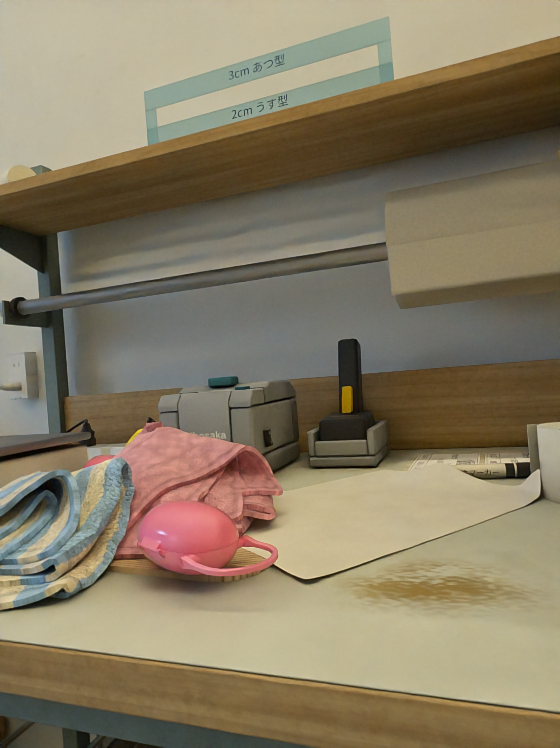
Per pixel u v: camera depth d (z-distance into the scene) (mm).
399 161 816
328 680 205
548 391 712
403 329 818
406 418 778
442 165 794
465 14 779
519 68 548
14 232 934
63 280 1044
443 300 664
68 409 993
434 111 626
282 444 693
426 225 611
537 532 360
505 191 588
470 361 785
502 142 765
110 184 770
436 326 801
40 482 360
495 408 735
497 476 533
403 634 235
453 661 211
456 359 792
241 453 456
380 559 332
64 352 1010
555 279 605
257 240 900
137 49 976
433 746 190
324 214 858
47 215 881
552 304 746
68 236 1038
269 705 212
